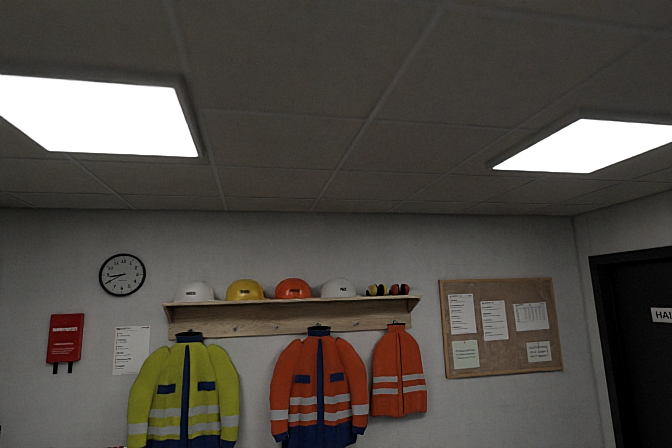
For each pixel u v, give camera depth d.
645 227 2.842
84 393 2.495
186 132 1.449
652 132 1.582
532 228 3.392
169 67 1.113
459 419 2.955
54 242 2.620
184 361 2.521
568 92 1.316
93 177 2.038
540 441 3.052
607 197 2.842
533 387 3.123
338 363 2.734
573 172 2.093
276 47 1.040
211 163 1.886
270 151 1.765
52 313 2.541
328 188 2.388
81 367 2.518
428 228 3.193
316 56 1.084
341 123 1.504
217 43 1.016
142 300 2.663
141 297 2.665
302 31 0.981
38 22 0.922
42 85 1.113
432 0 0.886
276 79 1.191
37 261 2.579
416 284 3.083
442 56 1.101
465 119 1.503
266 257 2.885
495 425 3.003
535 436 3.051
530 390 3.113
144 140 1.508
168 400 2.474
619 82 1.269
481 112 1.449
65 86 1.122
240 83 1.206
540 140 1.637
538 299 3.252
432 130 1.594
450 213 3.233
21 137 1.541
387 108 1.396
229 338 2.731
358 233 3.064
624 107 1.444
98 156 1.762
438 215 3.233
